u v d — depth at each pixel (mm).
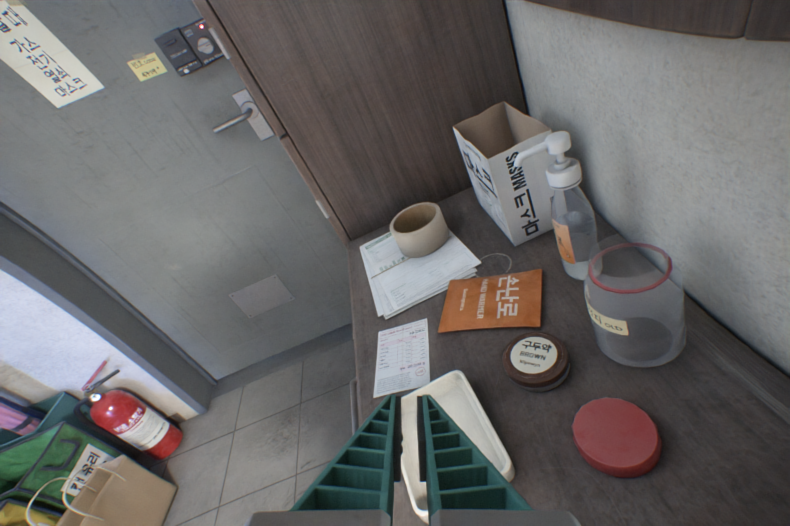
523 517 83
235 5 633
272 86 695
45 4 1276
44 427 1701
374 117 742
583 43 495
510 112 681
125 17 1294
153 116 1436
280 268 1823
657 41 379
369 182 807
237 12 637
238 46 660
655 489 374
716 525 350
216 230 1687
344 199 819
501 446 423
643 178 486
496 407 479
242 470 1686
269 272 1827
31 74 1353
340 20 658
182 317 1894
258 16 643
